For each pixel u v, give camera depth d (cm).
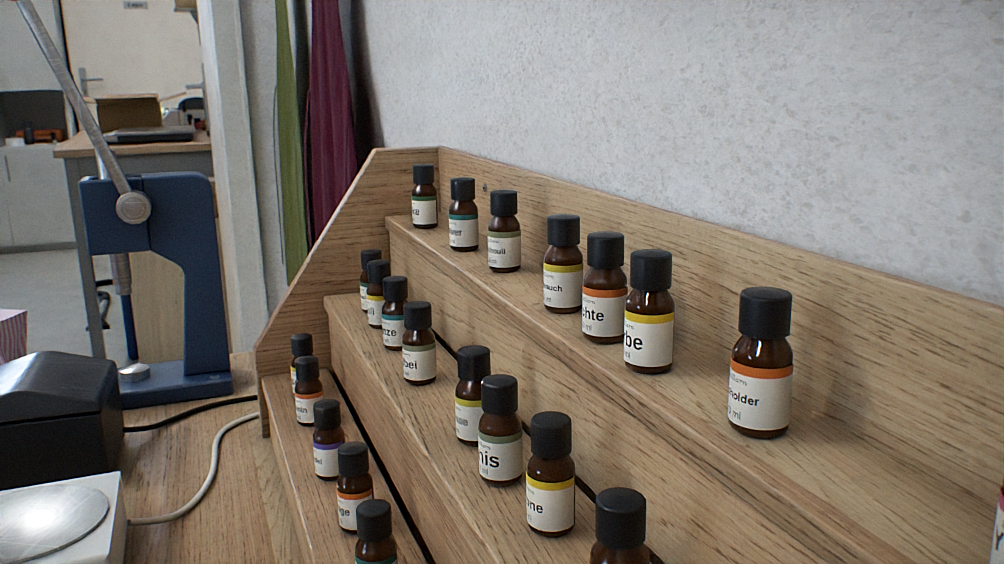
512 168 70.0
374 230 89.2
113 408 84.8
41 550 59.2
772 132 42.1
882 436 34.2
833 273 35.8
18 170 542.1
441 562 53.2
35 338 378.6
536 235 66.4
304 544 64.6
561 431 41.5
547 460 42.0
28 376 79.3
